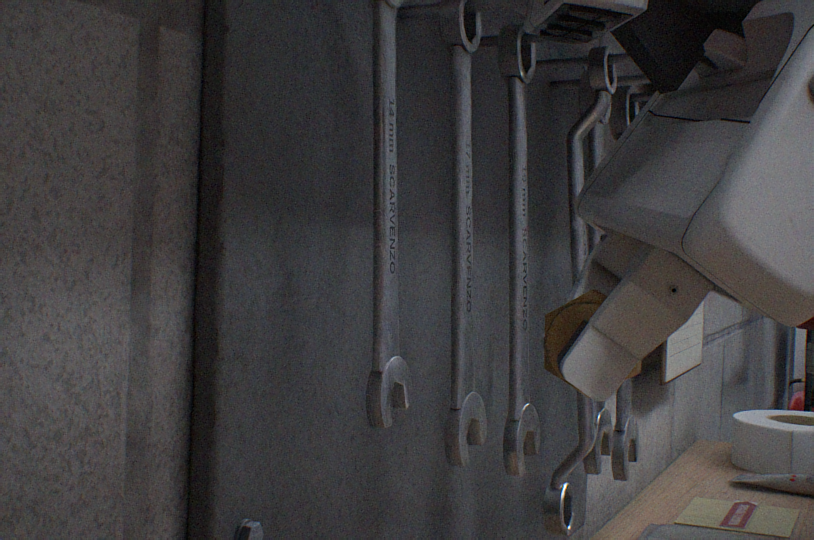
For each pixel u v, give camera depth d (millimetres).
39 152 331
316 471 474
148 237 381
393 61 444
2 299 320
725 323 1670
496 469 690
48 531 342
